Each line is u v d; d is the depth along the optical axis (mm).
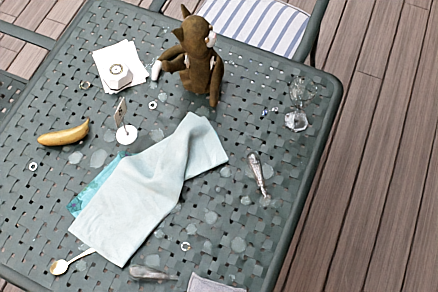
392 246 2020
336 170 2189
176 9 2656
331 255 2006
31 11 2667
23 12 2665
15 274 1238
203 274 1238
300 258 2003
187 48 1326
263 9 2001
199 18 1328
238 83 1515
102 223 1299
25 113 1472
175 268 1245
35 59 2505
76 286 1224
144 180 1315
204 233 1288
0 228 1299
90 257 1260
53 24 2617
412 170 2184
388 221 2072
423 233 2045
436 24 2595
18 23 2627
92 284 1227
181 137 1384
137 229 1288
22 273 1240
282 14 1988
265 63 1550
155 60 1557
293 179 1360
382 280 1953
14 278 1233
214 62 1417
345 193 2136
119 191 1342
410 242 2026
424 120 2308
